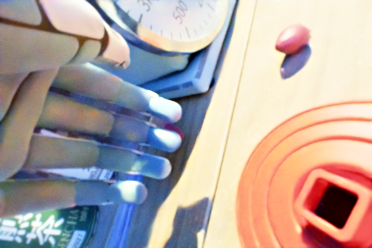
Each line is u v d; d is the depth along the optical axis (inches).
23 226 8.85
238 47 8.59
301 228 3.45
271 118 5.97
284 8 7.55
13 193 2.91
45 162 3.44
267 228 3.95
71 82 3.58
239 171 6.01
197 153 7.67
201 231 6.07
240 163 6.11
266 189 4.30
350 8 5.55
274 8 7.97
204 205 6.39
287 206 3.73
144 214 8.47
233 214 5.56
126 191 4.09
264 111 6.26
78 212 10.76
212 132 7.55
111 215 10.55
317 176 3.09
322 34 5.88
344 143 3.50
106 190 4.11
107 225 10.42
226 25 9.12
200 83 7.99
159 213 7.80
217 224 5.79
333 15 5.87
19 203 2.96
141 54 8.12
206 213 6.23
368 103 3.84
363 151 3.25
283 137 4.66
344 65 5.04
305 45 5.76
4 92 2.29
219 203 6.05
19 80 2.44
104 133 4.70
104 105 16.32
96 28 2.44
